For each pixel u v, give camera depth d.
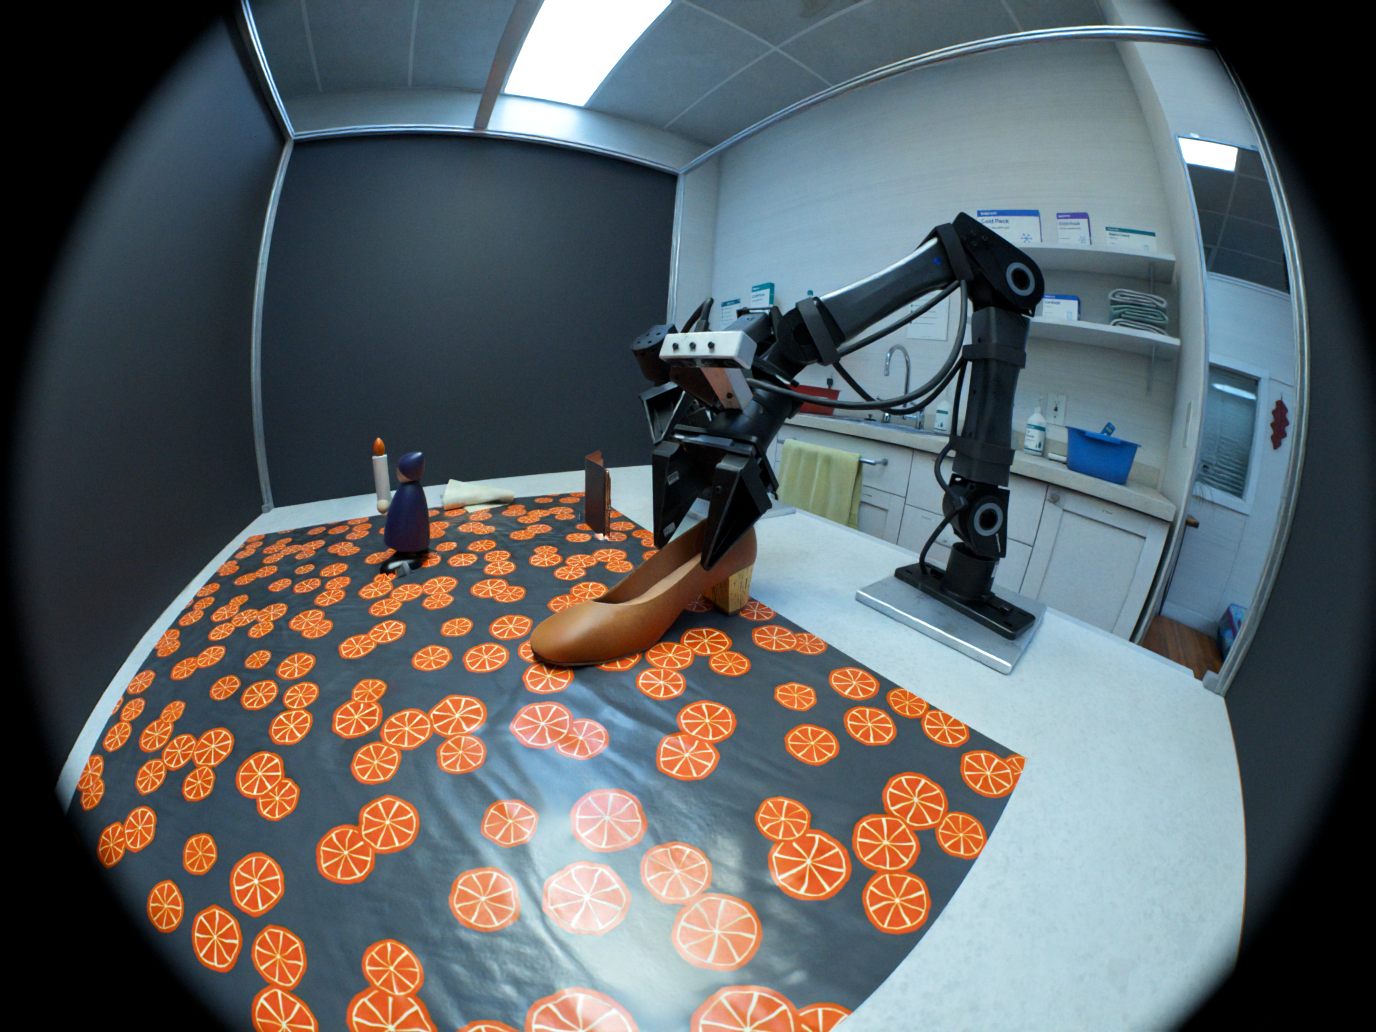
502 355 0.880
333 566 0.435
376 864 0.126
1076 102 0.618
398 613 0.364
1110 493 0.713
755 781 0.230
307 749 0.177
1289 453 0.121
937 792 0.208
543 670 0.321
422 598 0.401
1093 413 1.079
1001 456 0.369
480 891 0.135
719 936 0.131
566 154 0.770
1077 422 1.142
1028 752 0.225
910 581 0.488
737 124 2.082
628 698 0.301
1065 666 0.321
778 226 2.221
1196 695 0.214
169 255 0.155
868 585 0.486
